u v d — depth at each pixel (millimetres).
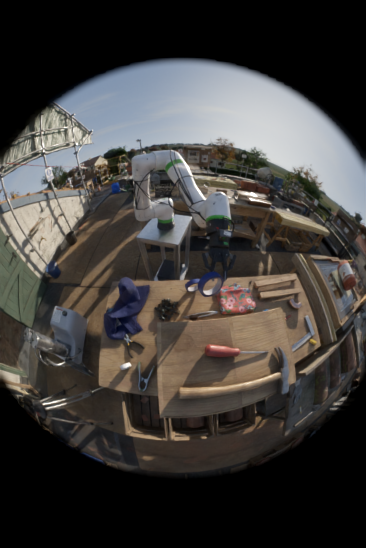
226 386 232
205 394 216
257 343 315
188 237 1376
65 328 947
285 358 244
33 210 1156
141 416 707
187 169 563
